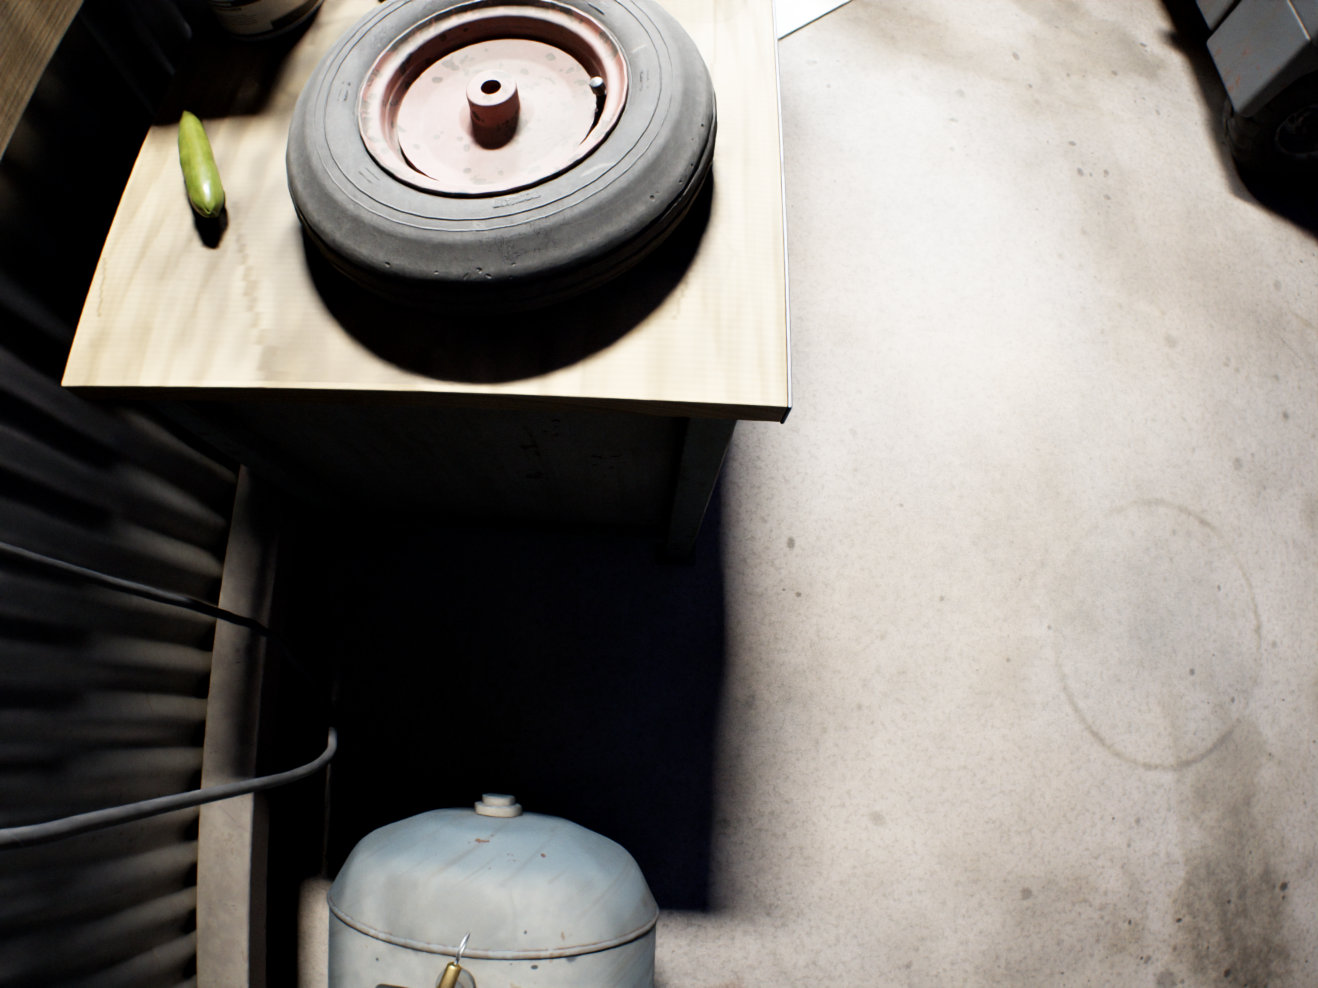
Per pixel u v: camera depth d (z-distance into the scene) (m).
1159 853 1.305
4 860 0.592
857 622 1.430
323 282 0.622
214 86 0.689
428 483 1.097
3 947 0.569
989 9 1.916
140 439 0.892
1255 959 1.229
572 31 0.612
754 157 0.668
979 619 1.436
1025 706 1.390
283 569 1.145
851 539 1.474
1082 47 1.897
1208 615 1.445
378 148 0.570
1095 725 1.380
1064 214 1.712
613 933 0.811
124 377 0.595
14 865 0.612
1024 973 1.242
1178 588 1.461
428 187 0.550
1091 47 1.900
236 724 1.048
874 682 1.400
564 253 0.546
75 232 0.725
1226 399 1.591
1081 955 1.250
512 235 0.535
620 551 1.456
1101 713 1.387
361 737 1.344
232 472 1.156
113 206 0.780
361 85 0.584
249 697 1.060
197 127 0.639
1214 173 1.791
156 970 0.836
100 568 0.828
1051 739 1.372
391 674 1.379
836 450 1.523
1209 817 1.324
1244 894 1.273
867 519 1.486
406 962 0.729
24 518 0.674
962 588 1.452
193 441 1.043
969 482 1.513
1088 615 1.442
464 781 1.330
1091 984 1.231
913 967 1.249
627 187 0.550
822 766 1.355
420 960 0.727
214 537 1.104
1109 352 1.610
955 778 1.351
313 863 1.273
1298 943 1.232
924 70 1.825
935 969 1.248
